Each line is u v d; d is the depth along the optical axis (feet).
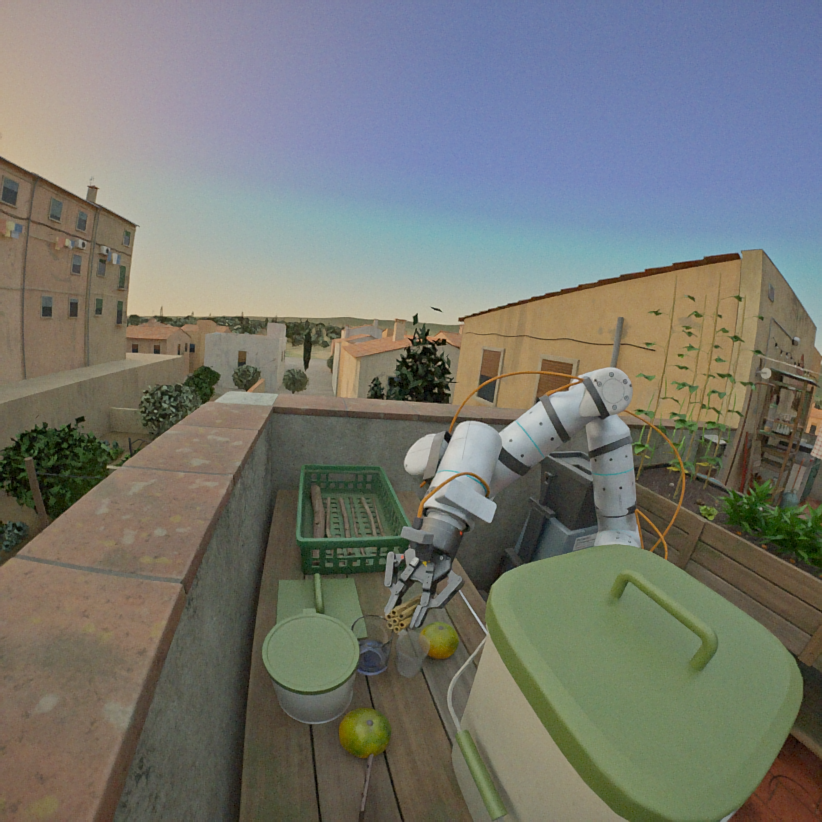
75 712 0.362
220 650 1.230
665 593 0.718
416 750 1.112
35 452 19.161
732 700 0.426
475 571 5.145
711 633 0.546
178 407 47.699
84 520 1.004
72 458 22.759
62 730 0.315
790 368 9.155
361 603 2.156
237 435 2.467
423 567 1.531
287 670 1.154
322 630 1.441
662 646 0.645
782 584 2.210
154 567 0.925
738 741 0.330
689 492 4.648
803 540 2.186
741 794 0.240
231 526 1.733
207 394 71.849
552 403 2.077
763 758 0.283
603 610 0.819
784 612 2.090
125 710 0.425
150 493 1.379
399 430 4.135
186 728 0.679
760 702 0.396
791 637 1.923
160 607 0.768
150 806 0.366
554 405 2.060
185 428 2.392
